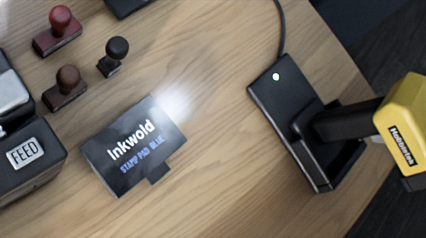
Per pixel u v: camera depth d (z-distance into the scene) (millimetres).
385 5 1169
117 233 388
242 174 416
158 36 486
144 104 435
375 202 1235
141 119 427
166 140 418
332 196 401
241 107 450
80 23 489
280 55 472
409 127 256
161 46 480
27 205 399
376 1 1204
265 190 407
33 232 387
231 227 390
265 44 488
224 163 421
